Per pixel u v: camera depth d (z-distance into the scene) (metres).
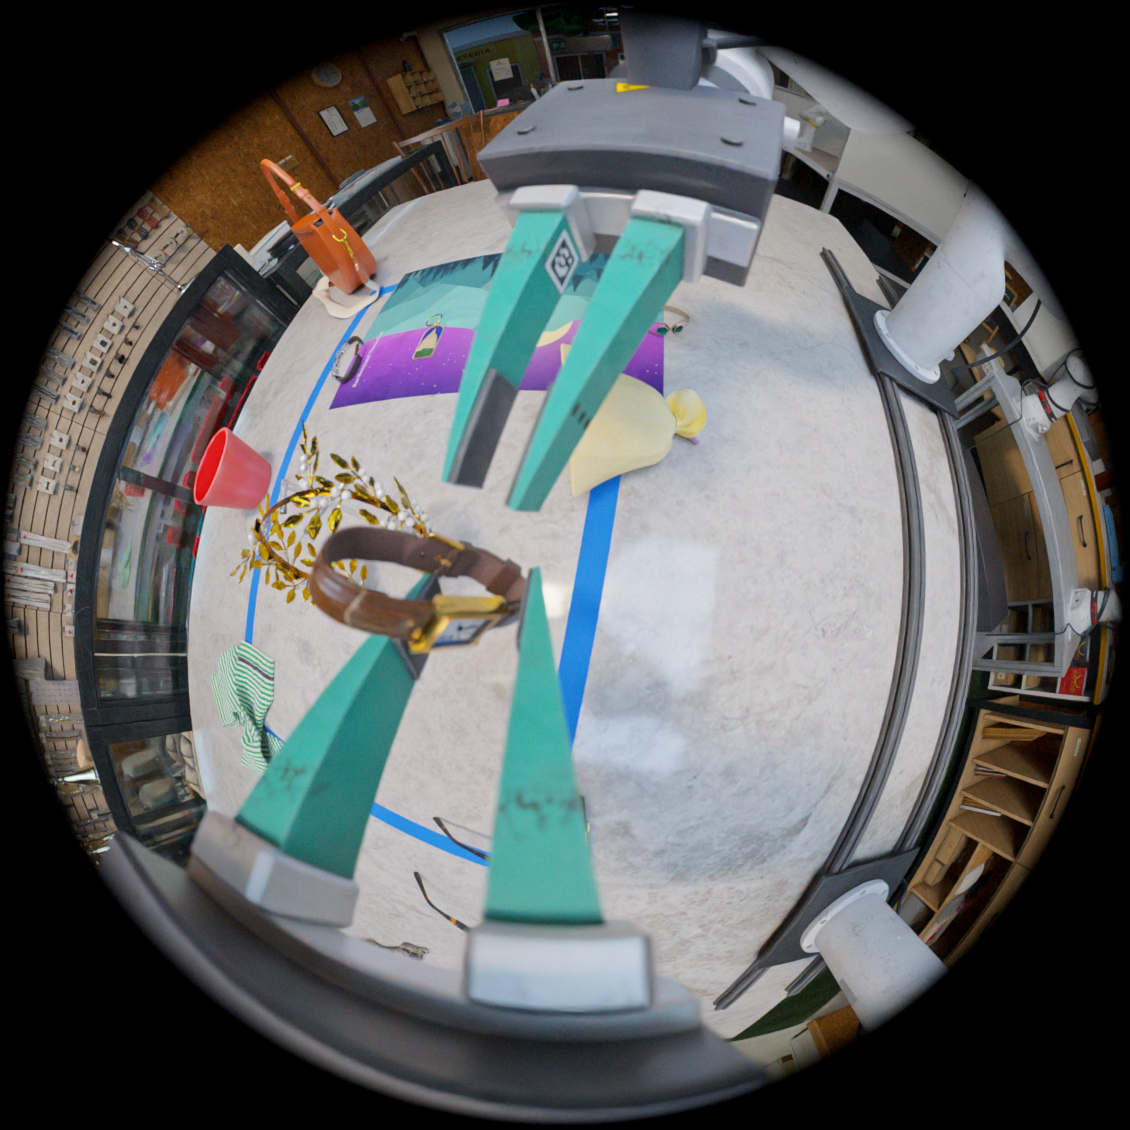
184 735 0.394
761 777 0.211
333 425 0.329
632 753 0.232
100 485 0.146
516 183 0.057
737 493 0.250
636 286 0.058
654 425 0.224
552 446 0.072
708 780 0.218
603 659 0.247
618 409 0.213
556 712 0.053
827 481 0.238
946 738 0.157
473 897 0.223
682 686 0.235
